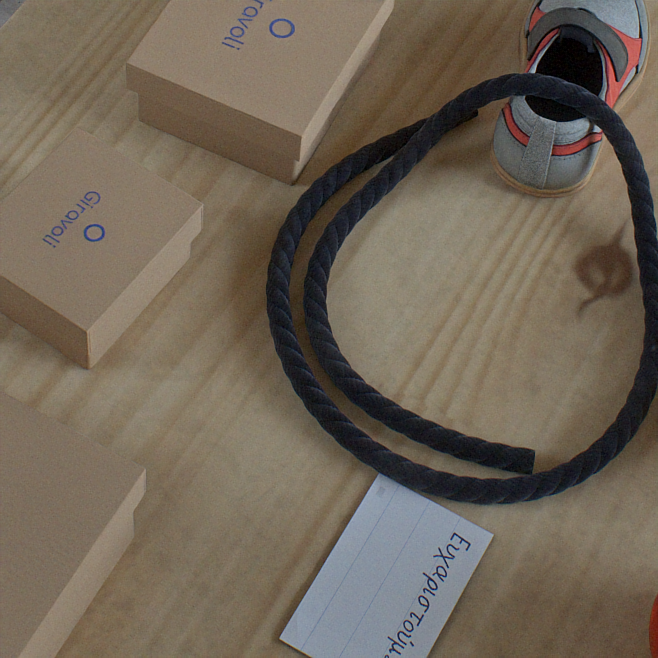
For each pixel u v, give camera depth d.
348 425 0.829
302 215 0.897
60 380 0.845
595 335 0.880
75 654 0.767
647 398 0.849
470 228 0.912
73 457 0.760
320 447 0.833
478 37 0.989
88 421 0.833
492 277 0.896
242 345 0.863
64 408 0.836
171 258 0.858
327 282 0.882
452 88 0.966
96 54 0.963
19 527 0.739
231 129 0.902
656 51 0.991
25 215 0.848
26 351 0.853
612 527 0.820
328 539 0.806
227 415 0.840
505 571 0.803
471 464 0.834
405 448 0.836
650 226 0.899
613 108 0.952
